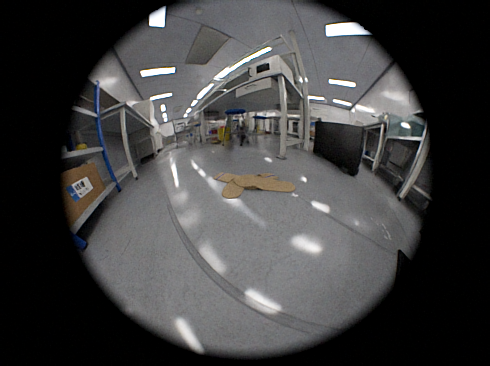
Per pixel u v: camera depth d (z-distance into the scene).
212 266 0.121
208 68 1.164
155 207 0.249
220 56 0.773
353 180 0.372
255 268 0.123
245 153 0.892
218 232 0.215
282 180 0.449
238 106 1.621
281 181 0.435
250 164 0.641
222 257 0.148
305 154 0.908
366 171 0.494
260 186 0.392
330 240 0.134
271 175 0.479
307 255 0.125
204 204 0.313
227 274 0.107
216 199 0.340
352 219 0.150
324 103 2.732
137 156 1.179
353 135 0.337
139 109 0.739
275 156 0.800
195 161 0.761
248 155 0.830
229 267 0.125
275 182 0.428
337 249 0.098
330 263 0.075
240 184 0.412
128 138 0.682
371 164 0.739
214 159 0.770
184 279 0.067
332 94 1.523
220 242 0.187
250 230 0.225
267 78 0.464
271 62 0.395
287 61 0.450
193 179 0.476
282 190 0.372
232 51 0.656
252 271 0.116
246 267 0.126
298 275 0.085
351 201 0.226
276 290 0.064
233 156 0.818
